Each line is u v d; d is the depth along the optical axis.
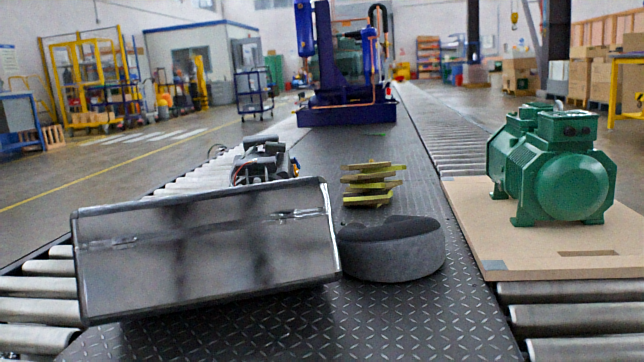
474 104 7.174
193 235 0.742
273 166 1.133
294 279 0.762
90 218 0.714
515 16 6.233
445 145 2.488
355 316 0.830
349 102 4.246
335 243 0.790
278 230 0.772
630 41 4.710
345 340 0.757
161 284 0.718
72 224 0.708
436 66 19.515
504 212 1.234
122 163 4.367
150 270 0.718
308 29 3.165
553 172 0.990
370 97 4.399
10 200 3.179
